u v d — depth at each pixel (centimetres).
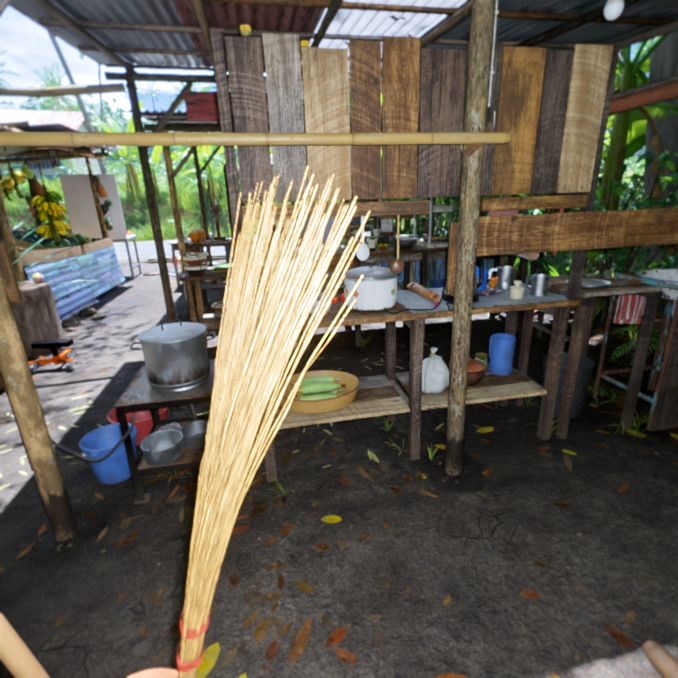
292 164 155.7
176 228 470.6
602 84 170.3
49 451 158.9
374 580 147.8
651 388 281.2
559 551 157.6
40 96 315.1
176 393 183.9
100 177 706.8
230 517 43.9
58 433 250.7
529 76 163.4
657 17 251.4
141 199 1692.9
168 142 130.0
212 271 337.1
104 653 126.9
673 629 129.1
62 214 514.0
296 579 149.1
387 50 150.4
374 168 162.2
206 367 194.2
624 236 184.0
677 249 349.9
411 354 197.6
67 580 152.0
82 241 593.8
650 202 347.9
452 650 124.5
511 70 161.3
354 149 158.5
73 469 215.8
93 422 262.1
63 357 358.0
